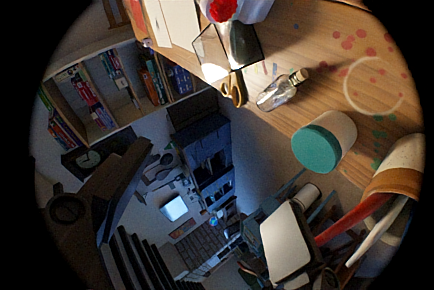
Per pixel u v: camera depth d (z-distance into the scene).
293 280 0.076
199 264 4.184
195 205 3.948
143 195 2.649
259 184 2.734
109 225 0.054
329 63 0.206
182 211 3.490
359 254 0.146
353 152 0.241
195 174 3.019
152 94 1.481
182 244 4.517
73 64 0.962
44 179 1.490
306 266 0.075
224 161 3.013
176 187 3.078
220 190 3.561
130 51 1.415
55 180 1.602
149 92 1.452
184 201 3.536
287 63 0.256
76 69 1.013
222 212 4.103
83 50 1.094
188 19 0.389
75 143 1.270
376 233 0.145
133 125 1.886
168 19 0.467
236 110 2.161
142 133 2.019
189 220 4.181
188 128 2.357
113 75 1.203
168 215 3.240
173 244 4.490
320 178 1.577
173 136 2.260
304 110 0.277
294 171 1.847
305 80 0.247
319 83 0.232
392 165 0.141
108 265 1.758
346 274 1.204
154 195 2.820
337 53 0.191
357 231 1.484
